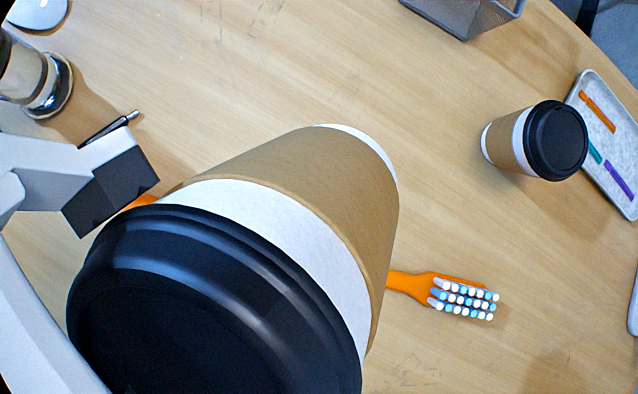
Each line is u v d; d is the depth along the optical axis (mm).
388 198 144
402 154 459
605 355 533
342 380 88
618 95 508
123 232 90
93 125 403
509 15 368
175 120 418
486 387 497
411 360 477
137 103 410
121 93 406
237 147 430
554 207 496
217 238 84
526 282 496
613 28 1110
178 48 413
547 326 507
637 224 527
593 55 497
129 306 89
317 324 85
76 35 393
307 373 82
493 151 441
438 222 471
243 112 429
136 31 404
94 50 398
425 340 478
